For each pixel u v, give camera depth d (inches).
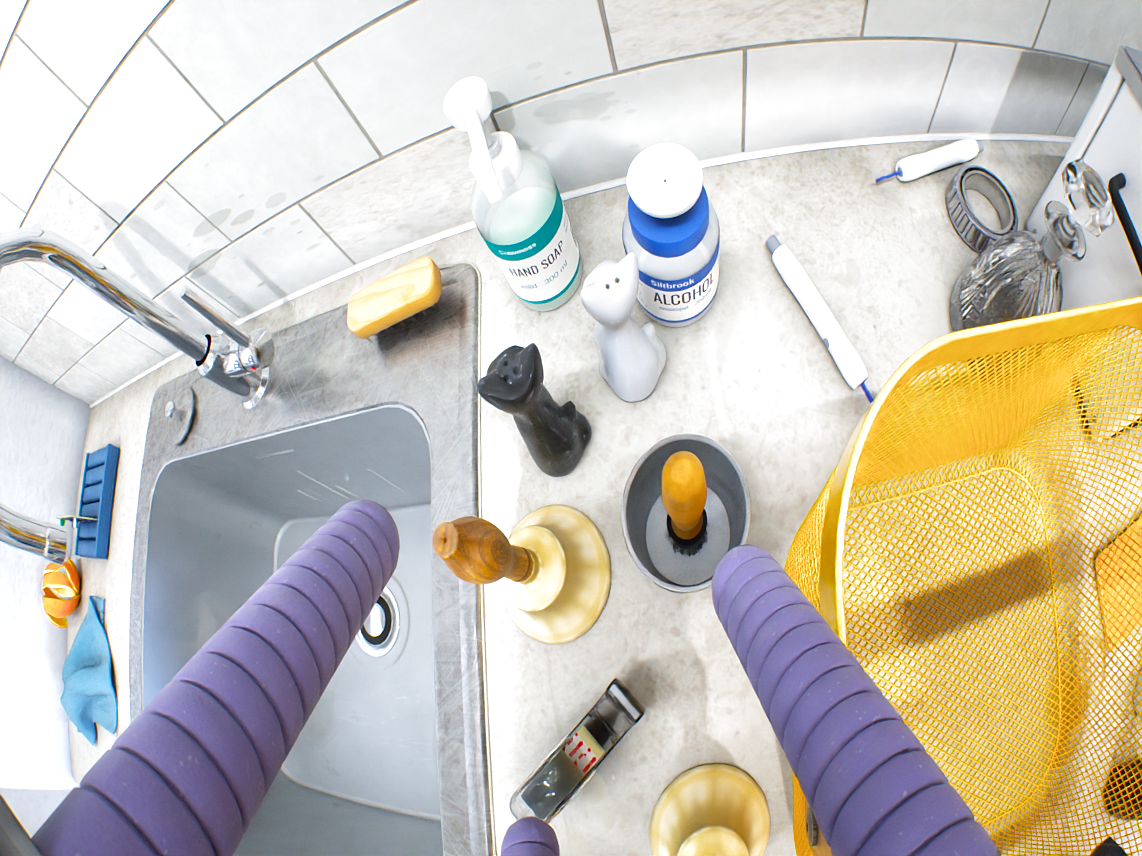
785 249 13.18
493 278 16.67
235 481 22.82
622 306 10.69
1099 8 5.92
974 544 9.88
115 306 12.03
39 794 17.63
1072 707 7.24
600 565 12.69
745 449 12.73
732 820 8.95
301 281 19.18
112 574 20.26
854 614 10.64
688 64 12.16
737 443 12.84
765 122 13.81
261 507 26.61
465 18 10.69
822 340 12.81
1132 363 6.52
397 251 18.31
